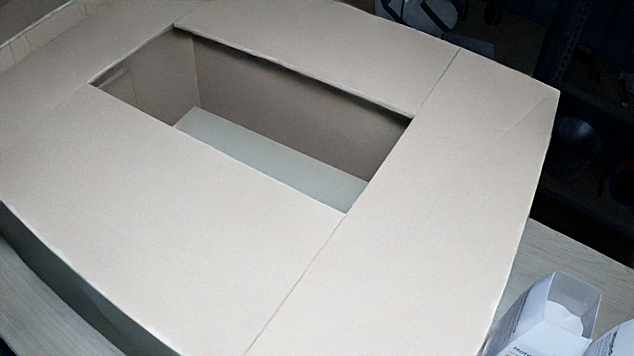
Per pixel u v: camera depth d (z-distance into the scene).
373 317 0.194
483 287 0.206
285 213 0.227
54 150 0.243
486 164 0.260
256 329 0.186
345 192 0.425
